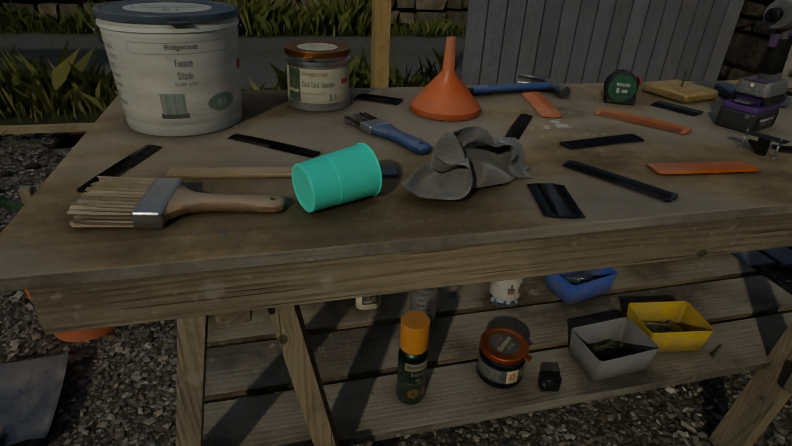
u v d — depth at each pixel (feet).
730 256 5.152
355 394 3.386
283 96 3.657
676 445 4.259
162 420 4.250
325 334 3.884
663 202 2.374
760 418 3.894
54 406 4.214
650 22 11.104
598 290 4.401
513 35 10.489
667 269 4.889
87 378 4.614
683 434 4.337
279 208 2.100
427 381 3.513
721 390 4.829
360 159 2.115
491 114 3.488
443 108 3.295
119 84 2.763
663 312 4.099
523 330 4.022
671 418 4.501
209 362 3.581
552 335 3.985
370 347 3.781
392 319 4.094
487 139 2.353
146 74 2.646
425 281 2.146
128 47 2.583
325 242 1.935
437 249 2.078
